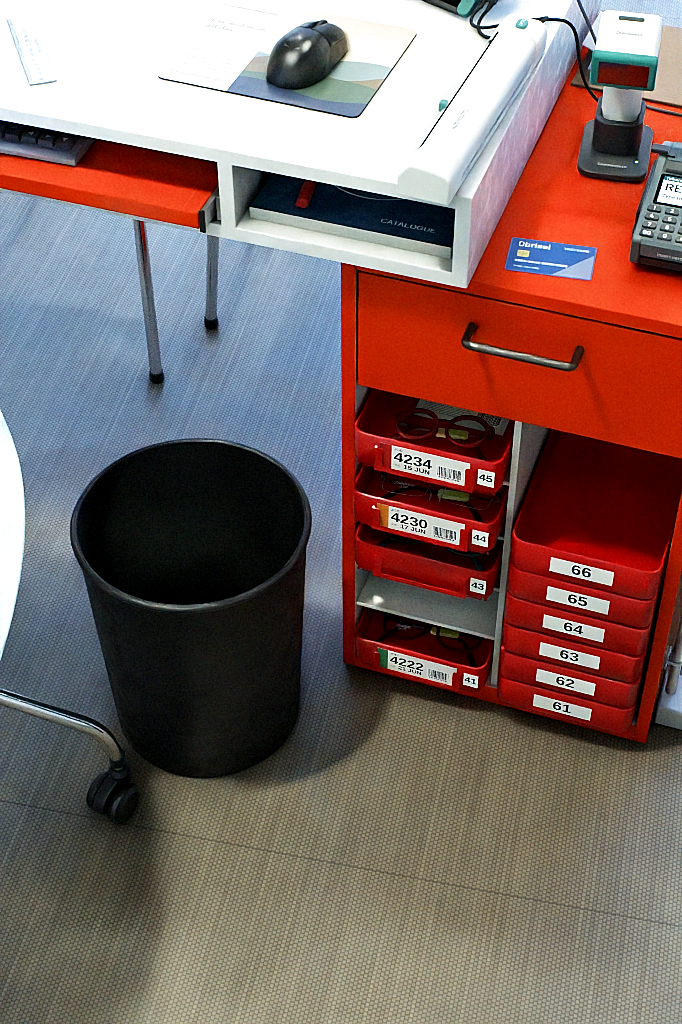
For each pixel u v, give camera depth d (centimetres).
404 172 154.7
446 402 177.6
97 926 188.3
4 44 177.0
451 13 180.7
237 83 170.7
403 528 188.2
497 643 201.8
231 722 194.5
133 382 252.8
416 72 172.3
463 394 176.0
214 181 170.1
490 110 161.7
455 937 187.0
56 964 185.0
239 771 202.4
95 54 175.4
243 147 163.0
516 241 169.6
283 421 246.5
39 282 270.0
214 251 252.1
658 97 187.8
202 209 166.8
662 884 191.5
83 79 172.0
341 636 217.8
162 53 175.4
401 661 206.1
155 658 185.3
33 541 230.0
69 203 174.2
